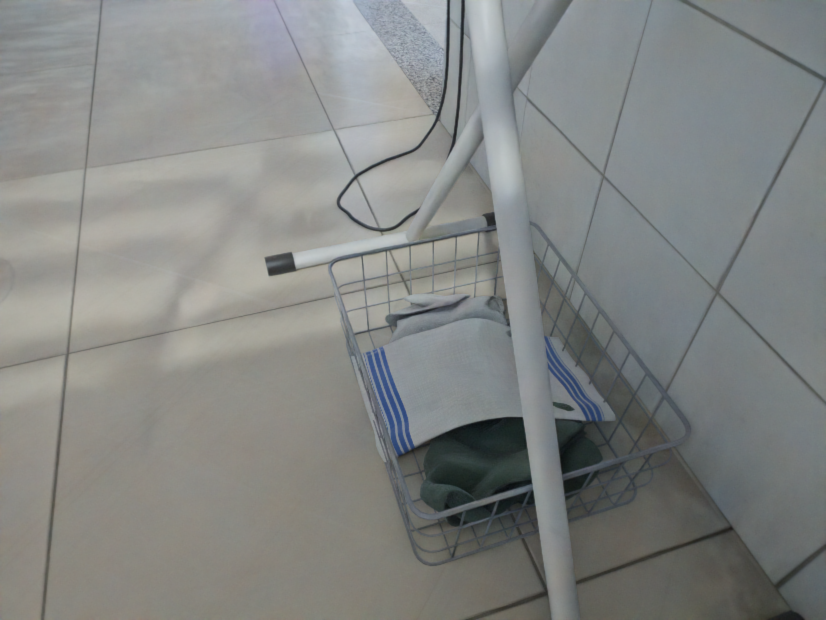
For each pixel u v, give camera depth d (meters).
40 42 1.458
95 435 0.688
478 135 0.571
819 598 0.521
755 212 0.498
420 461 0.666
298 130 1.168
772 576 0.571
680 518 0.620
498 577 0.579
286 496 0.636
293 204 0.999
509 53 0.460
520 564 0.588
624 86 0.624
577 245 0.784
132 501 0.632
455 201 1.005
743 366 0.548
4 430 0.692
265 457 0.669
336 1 1.657
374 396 0.567
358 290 0.858
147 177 1.054
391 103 1.245
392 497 0.636
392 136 1.152
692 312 0.599
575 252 0.793
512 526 0.568
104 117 1.201
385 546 0.600
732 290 0.540
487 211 0.986
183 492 0.639
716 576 0.579
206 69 1.355
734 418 0.574
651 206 0.623
